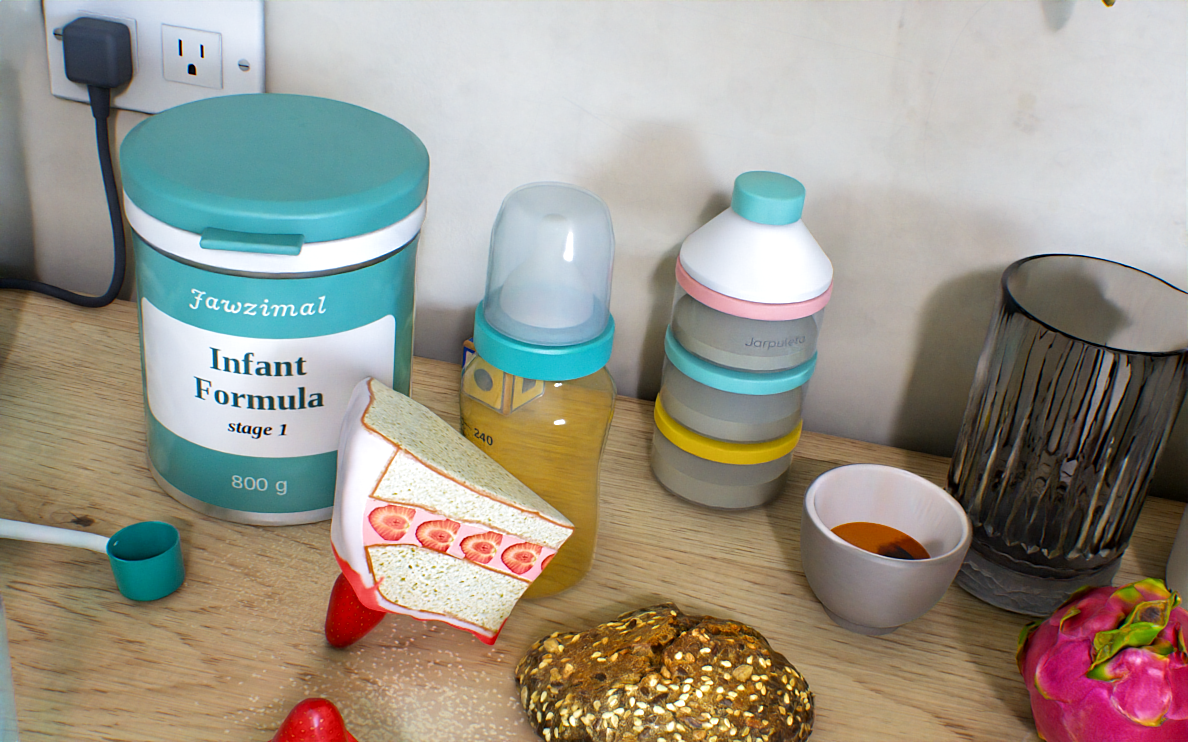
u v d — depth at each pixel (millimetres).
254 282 598
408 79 742
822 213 740
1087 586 564
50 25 753
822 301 667
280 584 633
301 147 632
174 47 745
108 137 790
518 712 584
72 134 793
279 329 612
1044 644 561
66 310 808
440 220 780
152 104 766
